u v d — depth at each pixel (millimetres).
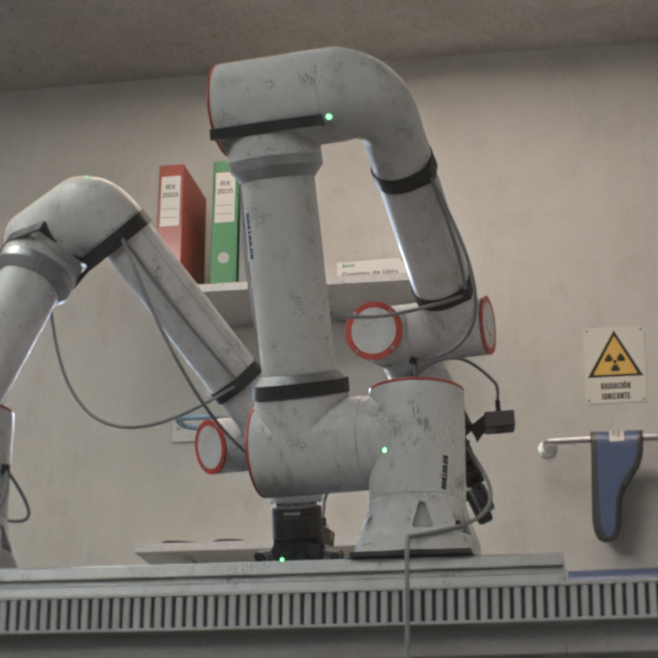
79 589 2222
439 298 2428
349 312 4092
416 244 2372
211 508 4060
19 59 4335
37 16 4139
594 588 2074
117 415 4170
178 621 2145
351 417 2248
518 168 4188
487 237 4148
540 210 4146
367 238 4199
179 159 4348
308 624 2117
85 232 2564
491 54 4291
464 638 2121
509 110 4238
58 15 4135
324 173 4270
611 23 4151
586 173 4155
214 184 4070
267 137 2251
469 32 4200
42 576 2235
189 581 2209
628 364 3994
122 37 4233
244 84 2259
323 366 2279
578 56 4251
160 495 4091
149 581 2217
